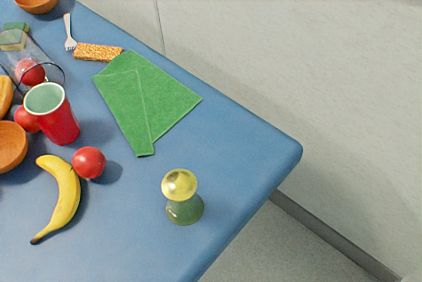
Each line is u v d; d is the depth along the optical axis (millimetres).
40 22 1057
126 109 874
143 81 921
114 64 945
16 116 815
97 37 1013
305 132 985
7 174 807
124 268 691
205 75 1133
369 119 803
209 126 845
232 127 841
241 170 784
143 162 805
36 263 704
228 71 1038
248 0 812
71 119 798
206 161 799
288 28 788
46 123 758
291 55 834
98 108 888
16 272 698
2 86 826
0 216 757
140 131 840
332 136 922
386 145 819
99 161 752
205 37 1007
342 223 1162
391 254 1091
